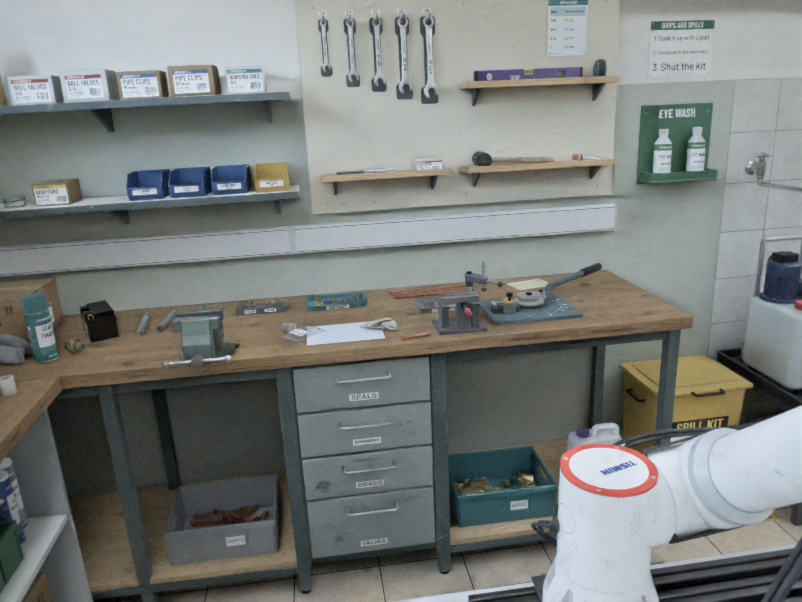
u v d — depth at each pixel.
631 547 0.753
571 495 0.765
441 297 1.982
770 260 2.467
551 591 0.828
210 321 1.744
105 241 2.256
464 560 2.274
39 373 1.810
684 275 2.666
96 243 2.254
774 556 0.928
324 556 2.112
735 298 2.727
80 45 2.100
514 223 2.452
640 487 0.741
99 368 1.826
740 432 0.727
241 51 2.176
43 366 1.860
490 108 2.323
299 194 2.343
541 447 2.716
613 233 2.566
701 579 0.897
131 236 2.300
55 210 2.045
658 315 2.045
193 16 2.124
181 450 2.567
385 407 1.987
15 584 1.571
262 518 2.280
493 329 1.990
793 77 2.486
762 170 2.492
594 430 2.315
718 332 2.764
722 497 0.737
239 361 1.846
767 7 2.392
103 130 2.185
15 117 2.133
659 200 2.553
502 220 2.442
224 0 2.124
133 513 1.970
